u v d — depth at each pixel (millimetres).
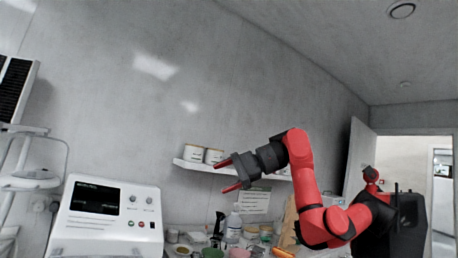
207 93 1310
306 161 556
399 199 636
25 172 644
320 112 1971
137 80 1074
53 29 819
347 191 1890
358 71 1873
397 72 1650
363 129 2155
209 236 1225
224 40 1387
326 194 1680
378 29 1201
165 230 1112
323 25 1358
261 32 1578
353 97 2418
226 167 1236
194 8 1264
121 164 1017
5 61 690
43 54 799
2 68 685
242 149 1446
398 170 3067
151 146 1113
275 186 1613
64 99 857
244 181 582
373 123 2623
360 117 2524
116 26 997
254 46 1532
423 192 2654
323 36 1491
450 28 1027
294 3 1211
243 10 1395
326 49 1662
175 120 1194
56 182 681
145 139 1095
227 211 1367
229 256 911
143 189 908
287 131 673
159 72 1144
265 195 1547
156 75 1134
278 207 1631
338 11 1166
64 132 856
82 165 901
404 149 3056
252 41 1523
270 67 1614
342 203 1576
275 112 1627
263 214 1542
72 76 878
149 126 1110
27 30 767
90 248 627
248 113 1482
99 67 956
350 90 2377
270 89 1605
